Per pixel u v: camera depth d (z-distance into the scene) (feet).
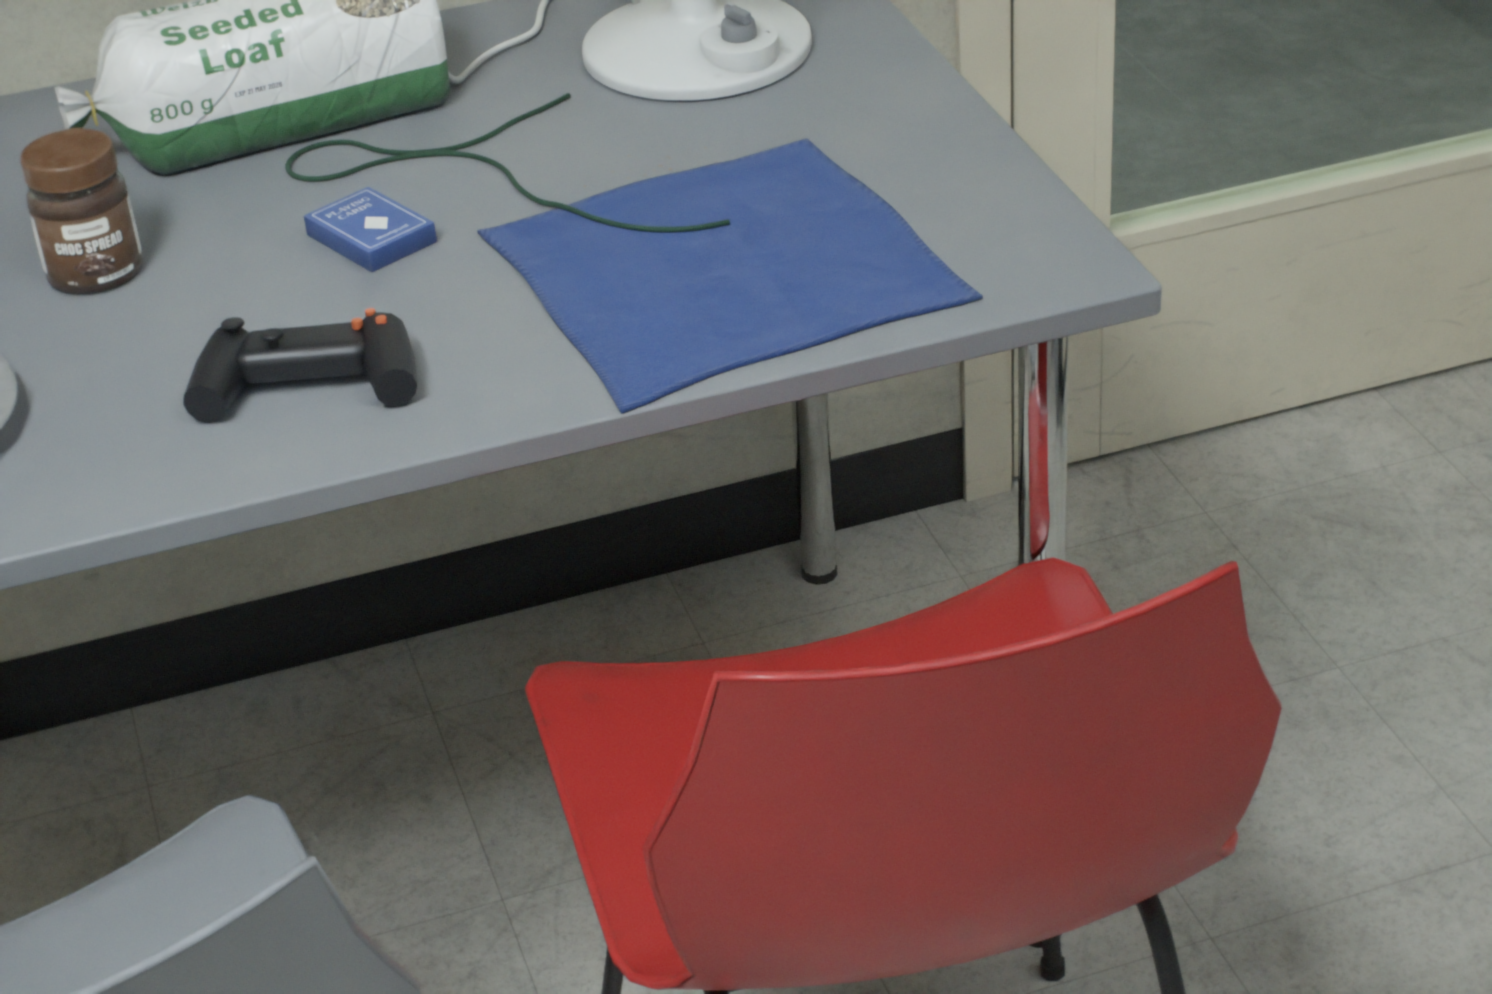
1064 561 6.870
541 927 8.056
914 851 5.250
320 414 6.147
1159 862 5.584
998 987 7.730
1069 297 6.377
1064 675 4.990
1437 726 8.573
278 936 4.526
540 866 8.283
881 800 5.122
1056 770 5.197
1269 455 9.917
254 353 6.171
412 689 9.063
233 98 7.112
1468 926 7.818
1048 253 6.560
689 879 5.230
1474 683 8.742
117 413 6.205
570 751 6.354
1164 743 5.278
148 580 8.820
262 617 9.042
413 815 8.521
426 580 9.187
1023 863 5.368
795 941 5.403
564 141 7.233
